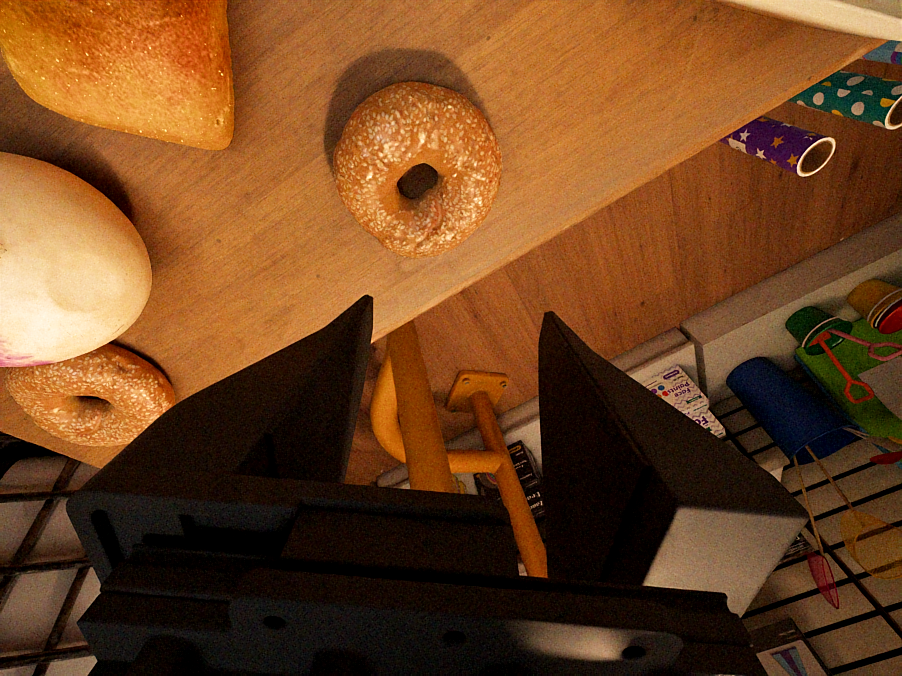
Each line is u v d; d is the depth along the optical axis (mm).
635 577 69
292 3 171
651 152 246
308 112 198
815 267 1585
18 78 146
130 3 128
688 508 59
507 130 221
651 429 75
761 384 1666
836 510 1535
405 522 54
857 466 1570
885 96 440
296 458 78
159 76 146
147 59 141
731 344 1657
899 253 1489
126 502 53
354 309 115
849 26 181
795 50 223
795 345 1754
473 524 55
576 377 98
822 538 1502
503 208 251
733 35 212
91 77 142
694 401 1588
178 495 53
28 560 1093
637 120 232
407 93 184
